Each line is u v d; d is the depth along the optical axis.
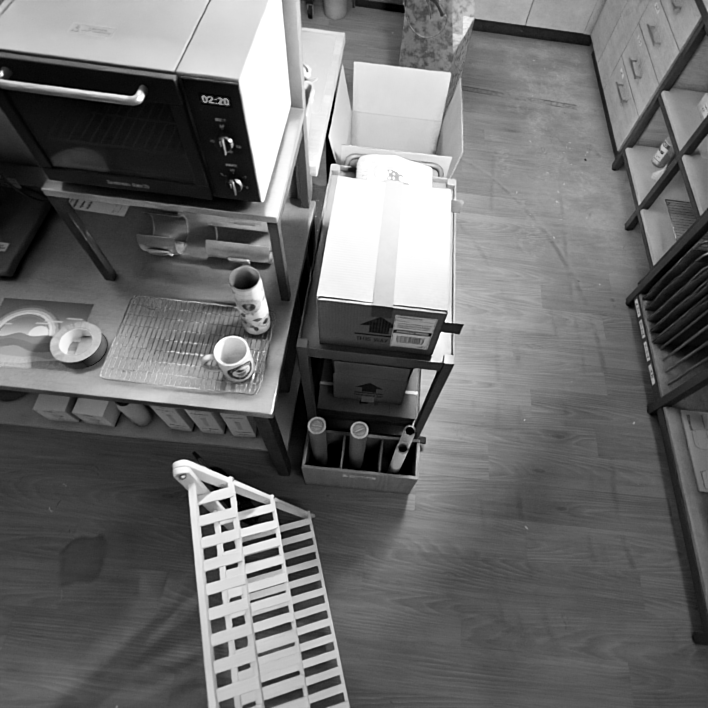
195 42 0.835
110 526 1.756
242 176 0.971
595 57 3.469
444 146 1.975
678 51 2.363
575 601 1.769
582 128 3.120
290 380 1.856
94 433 1.733
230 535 1.041
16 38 0.798
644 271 2.574
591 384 2.215
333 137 1.741
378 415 1.776
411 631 1.678
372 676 1.606
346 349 1.282
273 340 1.276
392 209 1.241
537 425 2.094
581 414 2.137
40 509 1.763
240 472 1.889
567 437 2.079
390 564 1.776
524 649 1.681
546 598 1.766
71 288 1.299
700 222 1.949
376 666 1.620
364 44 3.364
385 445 1.803
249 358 1.145
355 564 1.766
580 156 2.984
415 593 1.737
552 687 1.634
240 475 1.883
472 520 1.877
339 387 1.699
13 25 0.814
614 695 1.639
